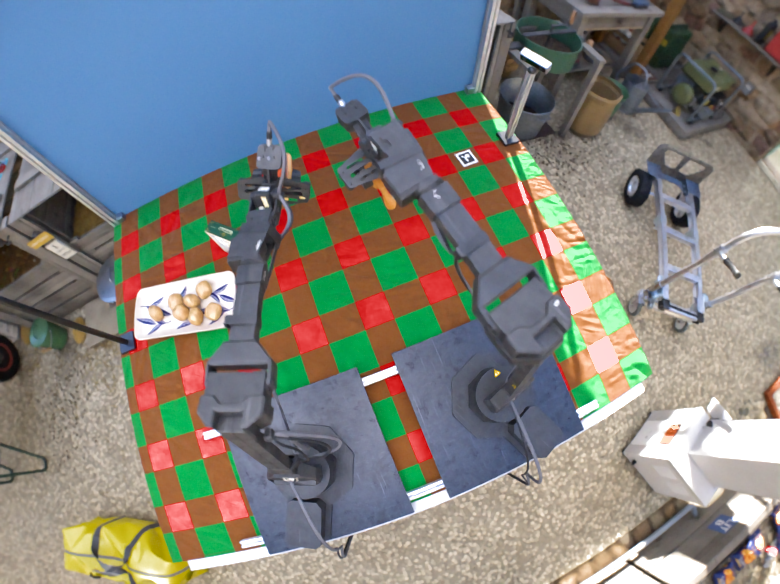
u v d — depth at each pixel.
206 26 0.621
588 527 1.353
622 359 0.810
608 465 1.448
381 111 1.115
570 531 1.357
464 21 0.852
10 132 0.553
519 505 1.427
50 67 0.501
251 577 1.345
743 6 1.549
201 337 0.883
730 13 1.663
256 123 0.969
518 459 0.727
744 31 1.561
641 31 1.741
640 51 2.169
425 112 1.106
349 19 0.751
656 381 1.569
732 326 1.624
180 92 0.750
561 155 2.069
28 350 1.775
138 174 0.921
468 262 0.442
